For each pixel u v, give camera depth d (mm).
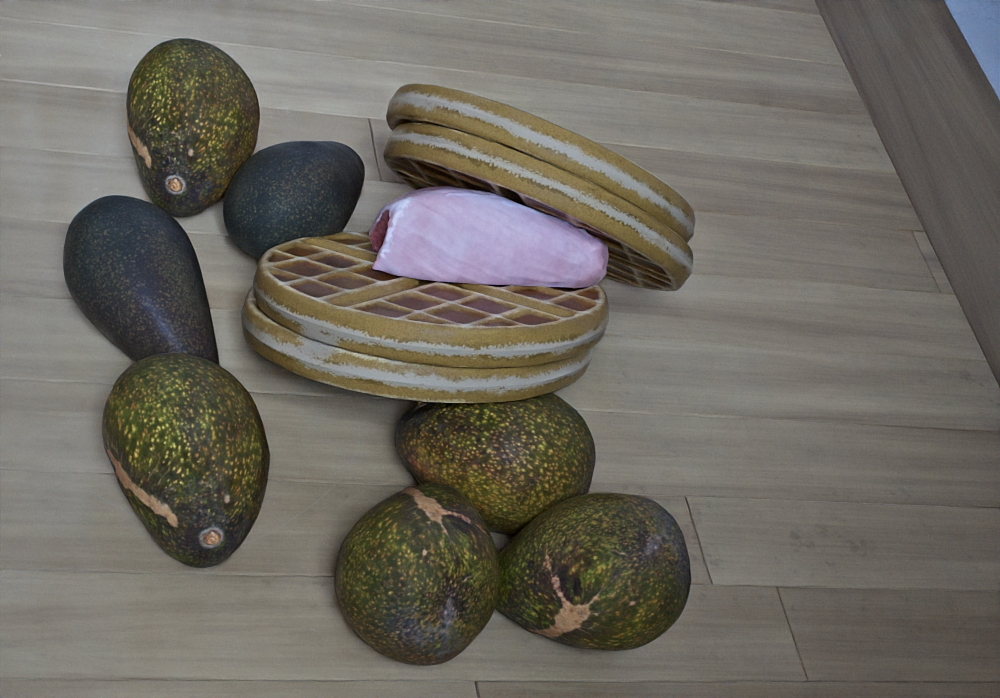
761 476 969
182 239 890
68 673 771
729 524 938
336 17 1150
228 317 942
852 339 1070
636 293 1045
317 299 832
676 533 815
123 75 1053
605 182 884
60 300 917
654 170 1131
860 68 1281
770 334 1053
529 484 842
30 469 840
